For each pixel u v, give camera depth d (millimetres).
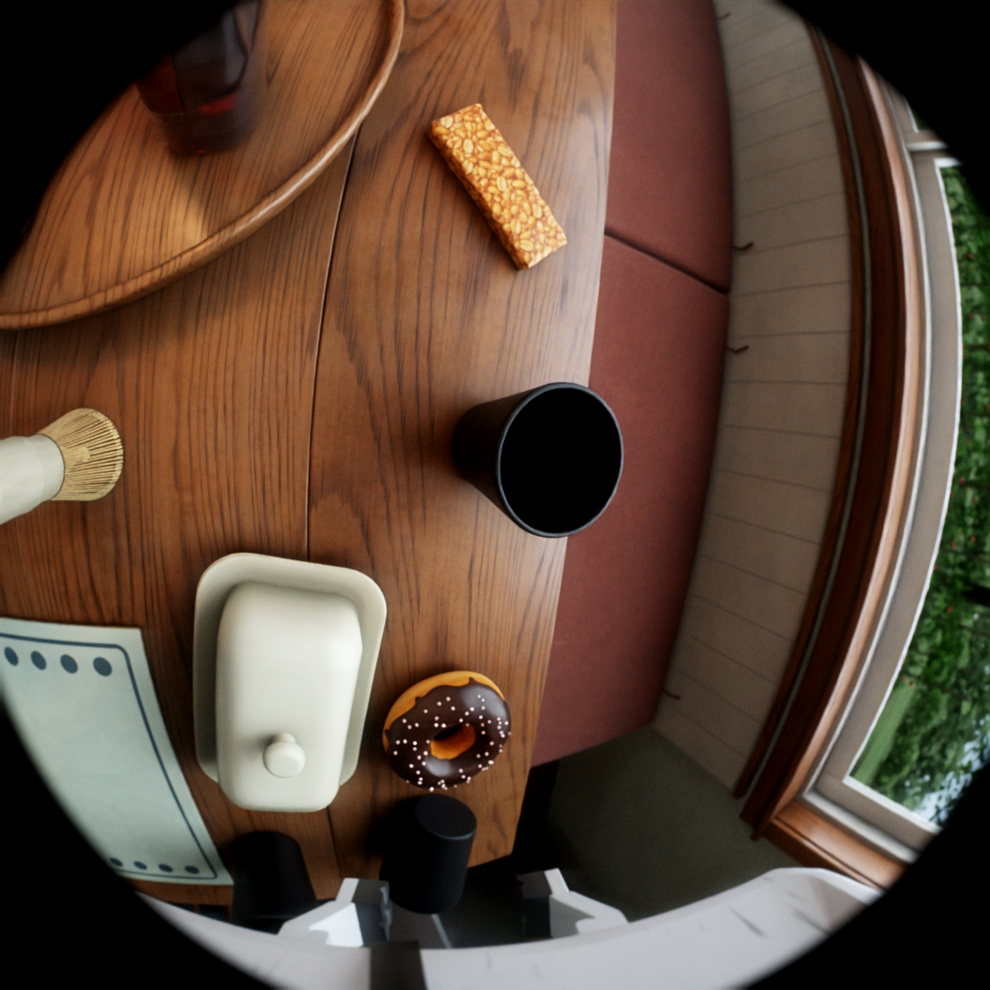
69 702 168
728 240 796
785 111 624
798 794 688
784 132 643
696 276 781
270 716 189
